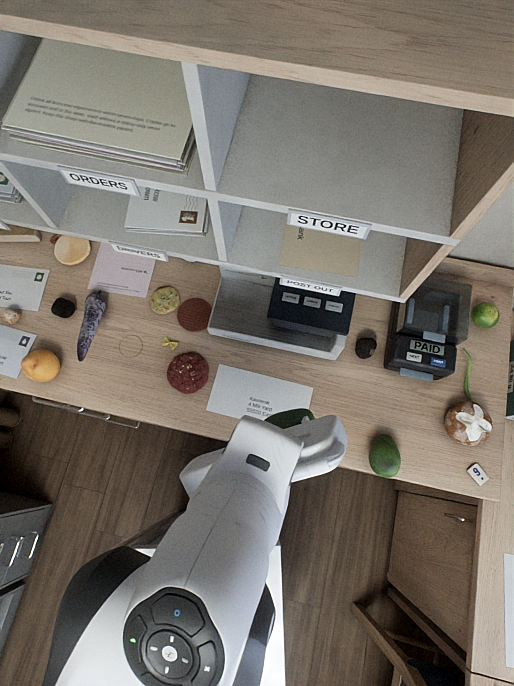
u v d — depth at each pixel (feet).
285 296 2.704
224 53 0.866
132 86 1.376
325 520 5.410
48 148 1.394
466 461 2.814
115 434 5.736
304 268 1.801
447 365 2.701
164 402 2.944
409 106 1.432
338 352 2.806
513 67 0.845
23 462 5.646
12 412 5.631
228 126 1.315
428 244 1.494
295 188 1.346
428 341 2.750
